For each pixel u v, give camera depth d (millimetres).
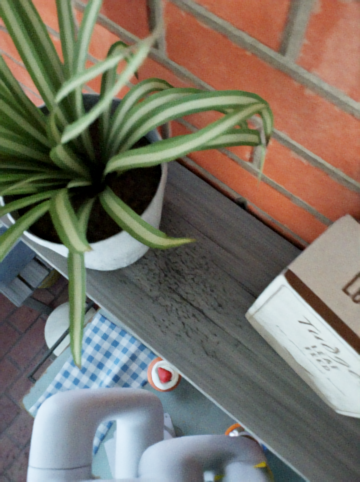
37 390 1008
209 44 301
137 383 1006
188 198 485
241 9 256
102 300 453
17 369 1855
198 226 475
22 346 1884
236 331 440
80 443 557
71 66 303
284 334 356
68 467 541
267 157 368
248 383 425
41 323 1912
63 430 552
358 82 242
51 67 337
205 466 560
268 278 456
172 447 544
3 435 1778
